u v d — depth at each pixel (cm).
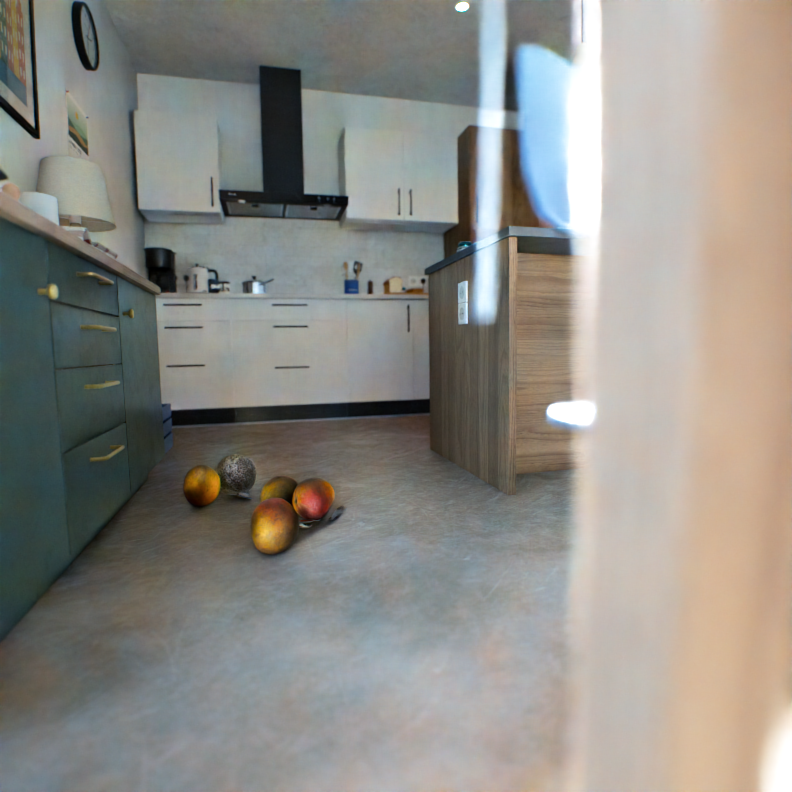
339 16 307.7
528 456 203.2
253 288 353.7
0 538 77.3
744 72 14.1
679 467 15.4
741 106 14.2
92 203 168.0
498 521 148.0
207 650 85.8
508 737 65.3
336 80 383.2
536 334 199.4
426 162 388.6
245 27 316.0
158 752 63.4
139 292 173.5
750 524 16.1
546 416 203.6
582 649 20.8
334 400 363.7
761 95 14.4
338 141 405.1
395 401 382.4
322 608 99.7
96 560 124.1
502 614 96.1
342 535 139.2
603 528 19.2
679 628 15.9
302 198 354.7
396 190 384.7
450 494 176.4
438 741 64.9
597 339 19.1
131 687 76.2
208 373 340.7
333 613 97.7
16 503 82.9
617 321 17.9
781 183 14.9
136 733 66.7
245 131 387.0
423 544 131.7
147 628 92.9
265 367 349.7
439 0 294.7
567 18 312.2
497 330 176.8
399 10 303.2
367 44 337.6
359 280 417.7
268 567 119.1
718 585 16.0
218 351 341.1
